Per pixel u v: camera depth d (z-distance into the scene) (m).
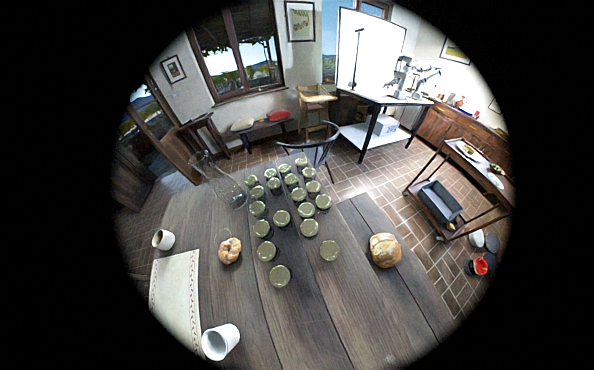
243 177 0.594
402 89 1.025
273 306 0.276
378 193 1.388
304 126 2.326
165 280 0.277
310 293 0.298
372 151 1.906
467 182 1.416
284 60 1.353
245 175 0.603
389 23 0.906
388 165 1.686
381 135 1.754
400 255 0.528
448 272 0.772
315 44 1.287
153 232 1.103
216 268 0.334
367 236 0.676
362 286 0.300
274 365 0.174
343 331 0.230
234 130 1.593
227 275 0.323
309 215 0.382
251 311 0.263
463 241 0.912
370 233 0.686
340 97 1.691
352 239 0.389
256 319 0.251
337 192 1.424
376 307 0.260
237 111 1.652
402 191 1.387
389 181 1.496
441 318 0.345
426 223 1.106
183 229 0.417
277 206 0.481
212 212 0.471
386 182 1.487
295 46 1.245
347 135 1.796
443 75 1.371
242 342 0.206
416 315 0.389
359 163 1.709
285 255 0.367
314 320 0.253
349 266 0.338
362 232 0.694
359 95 1.184
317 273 0.331
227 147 1.930
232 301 0.276
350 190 1.434
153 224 1.178
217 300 0.272
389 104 1.082
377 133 1.762
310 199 0.496
